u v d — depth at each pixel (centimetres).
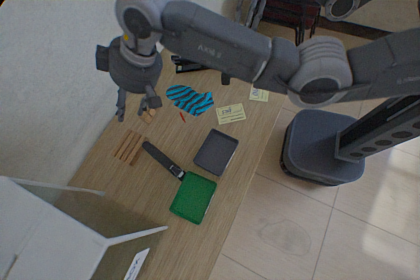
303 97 31.3
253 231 118.3
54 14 42.0
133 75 32.5
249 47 27.1
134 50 29.0
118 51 32.1
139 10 24.1
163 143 63.0
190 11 25.8
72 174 63.6
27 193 30.6
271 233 116.9
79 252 26.8
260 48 27.4
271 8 113.3
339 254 109.7
